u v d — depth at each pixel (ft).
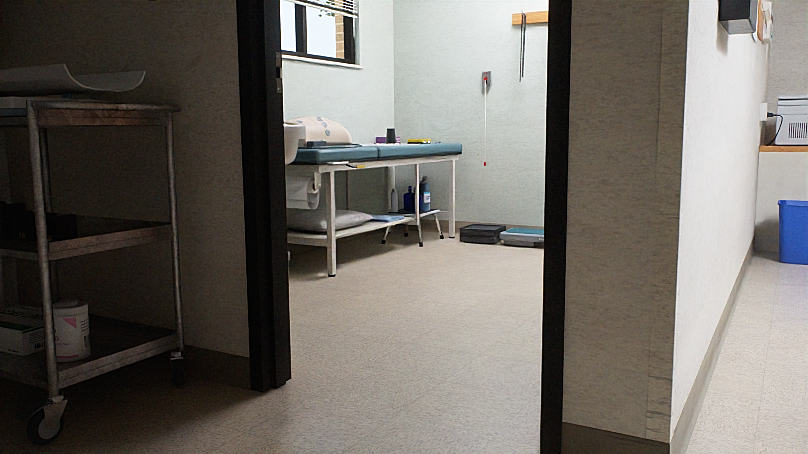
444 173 17.955
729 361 7.964
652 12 4.876
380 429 6.224
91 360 6.546
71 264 8.522
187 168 7.335
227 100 6.944
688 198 5.343
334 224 12.696
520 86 16.670
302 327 9.483
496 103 17.024
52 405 5.940
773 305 10.458
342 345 8.672
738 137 9.515
